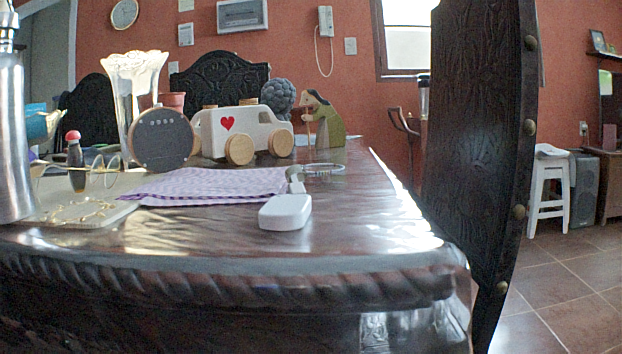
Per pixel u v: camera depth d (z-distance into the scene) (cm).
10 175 26.8
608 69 204.6
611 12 192.7
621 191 182.6
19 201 27.8
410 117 223.6
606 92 191.4
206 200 34.4
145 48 239.9
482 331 51.1
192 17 232.9
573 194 194.9
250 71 143.3
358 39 226.3
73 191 41.7
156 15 234.5
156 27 236.3
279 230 25.2
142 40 238.9
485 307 50.7
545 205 195.6
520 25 41.8
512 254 48.2
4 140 25.9
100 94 149.7
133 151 48.7
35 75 387.6
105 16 237.5
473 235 58.0
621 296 108.0
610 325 93.0
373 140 238.0
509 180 47.1
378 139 237.6
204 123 55.2
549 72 214.2
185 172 47.0
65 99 152.4
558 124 220.7
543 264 162.0
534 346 100.4
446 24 70.6
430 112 84.3
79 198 37.2
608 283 122.8
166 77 242.7
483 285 52.3
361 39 226.1
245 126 58.5
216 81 144.7
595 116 214.5
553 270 152.6
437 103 78.8
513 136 46.1
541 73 218.0
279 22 228.8
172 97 101.9
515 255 48.2
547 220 226.2
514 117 45.7
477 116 57.8
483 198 55.1
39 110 80.7
